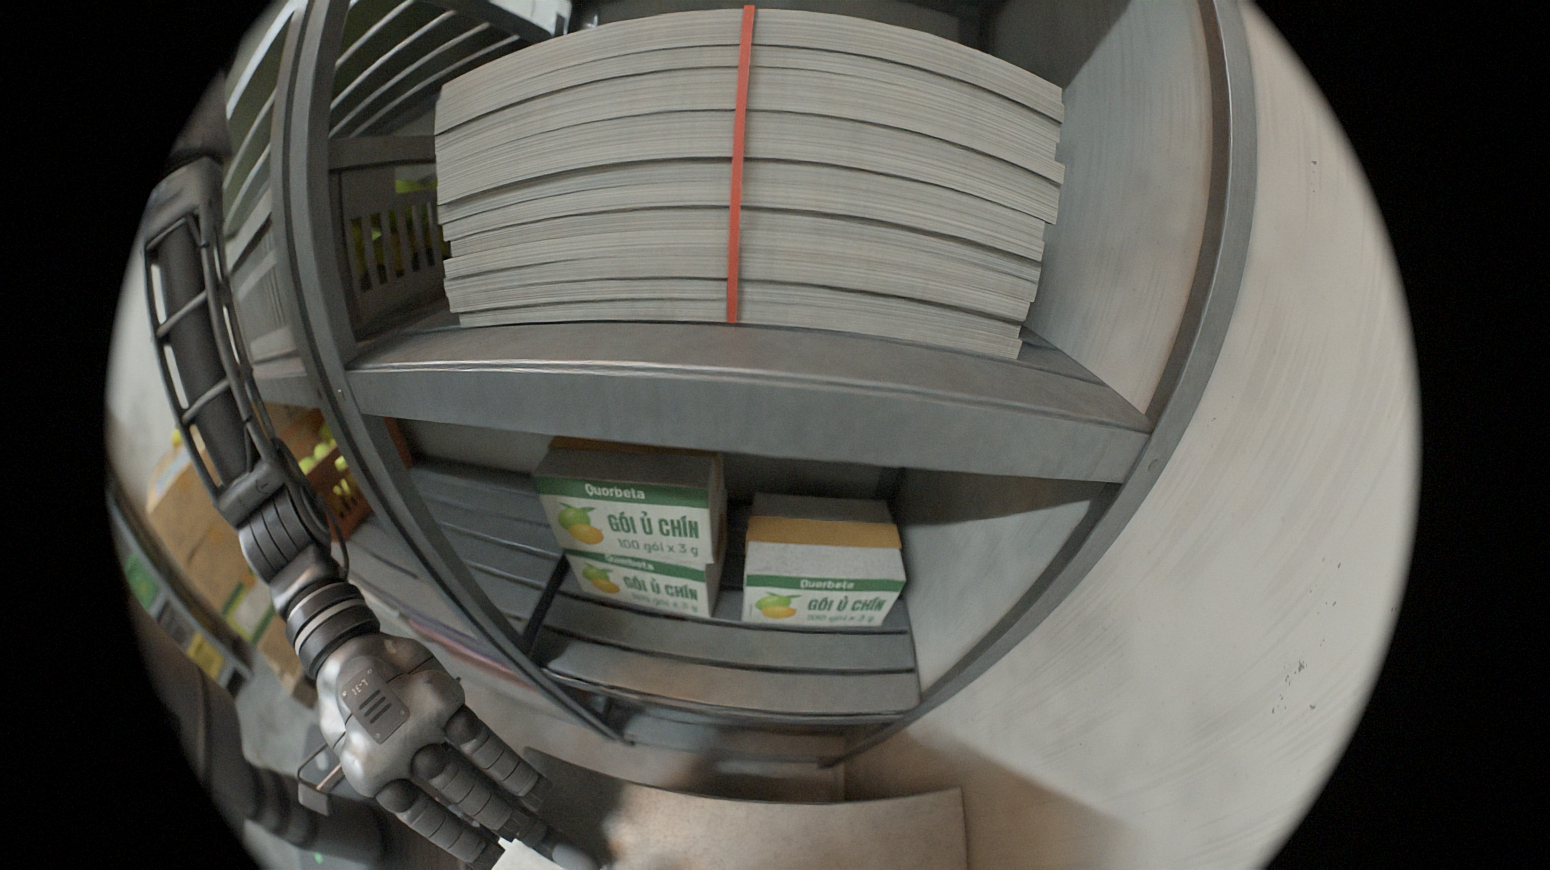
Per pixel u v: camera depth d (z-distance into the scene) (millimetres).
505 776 140
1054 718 186
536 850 138
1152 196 123
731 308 191
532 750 245
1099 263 197
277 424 484
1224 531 90
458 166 133
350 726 74
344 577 147
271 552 92
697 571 448
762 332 187
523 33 205
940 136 131
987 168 138
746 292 189
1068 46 128
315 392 152
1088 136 164
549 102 123
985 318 188
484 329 193
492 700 756
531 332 182
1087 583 202
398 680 119
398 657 145
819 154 144
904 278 177
